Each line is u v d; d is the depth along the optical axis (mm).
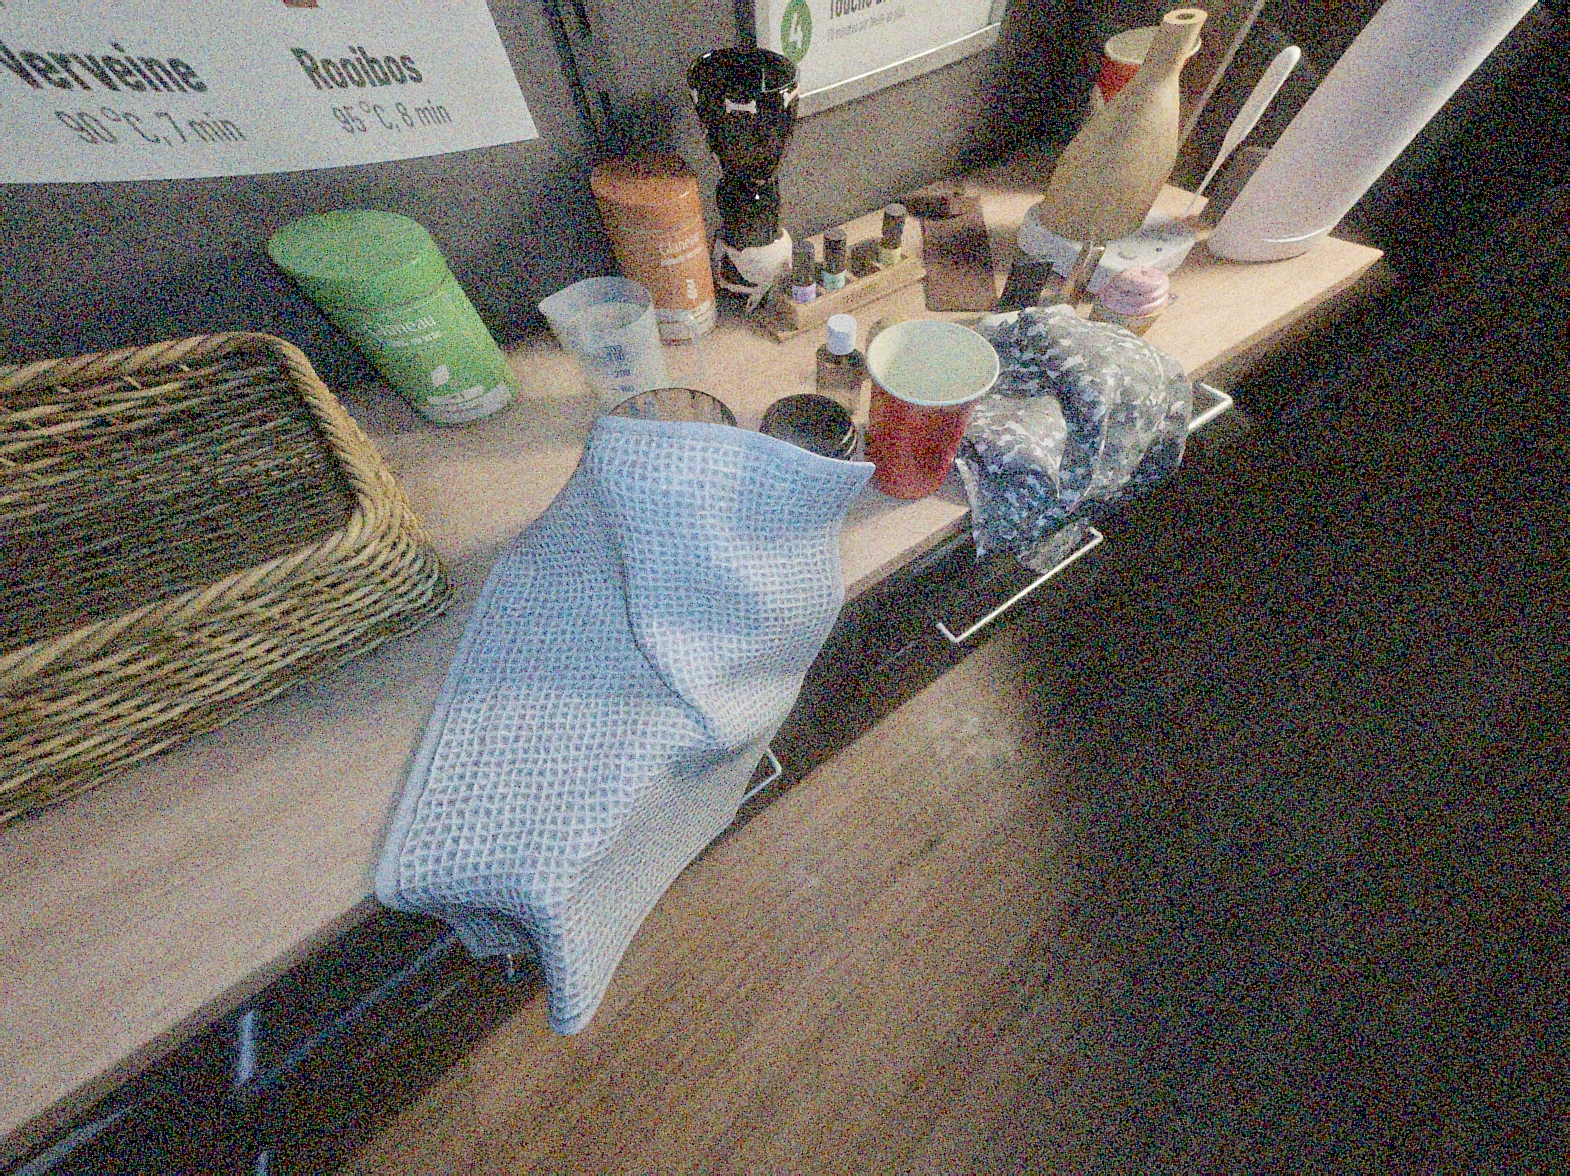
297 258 366
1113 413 453
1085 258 509
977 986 968
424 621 348
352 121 393
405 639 353
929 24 569
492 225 466
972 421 441
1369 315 1485
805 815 1108
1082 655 1305
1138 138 512
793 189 597
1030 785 1142
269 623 283
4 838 302
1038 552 523
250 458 388
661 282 474
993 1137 883
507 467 437
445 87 404
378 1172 884
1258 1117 911
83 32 340
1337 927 1036
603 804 292
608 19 429
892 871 1055
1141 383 450
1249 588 1410
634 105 467
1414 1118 927
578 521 331
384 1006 452
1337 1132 912
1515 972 1024
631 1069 918
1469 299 1832
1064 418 458
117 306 403
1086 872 1061
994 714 1224
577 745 311
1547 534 1494
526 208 470
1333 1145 905
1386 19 472
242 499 401
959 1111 894
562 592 367
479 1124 898
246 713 323
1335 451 1663
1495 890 1081
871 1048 926
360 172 410
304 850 291
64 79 346
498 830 287
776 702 411
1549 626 1359
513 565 379
